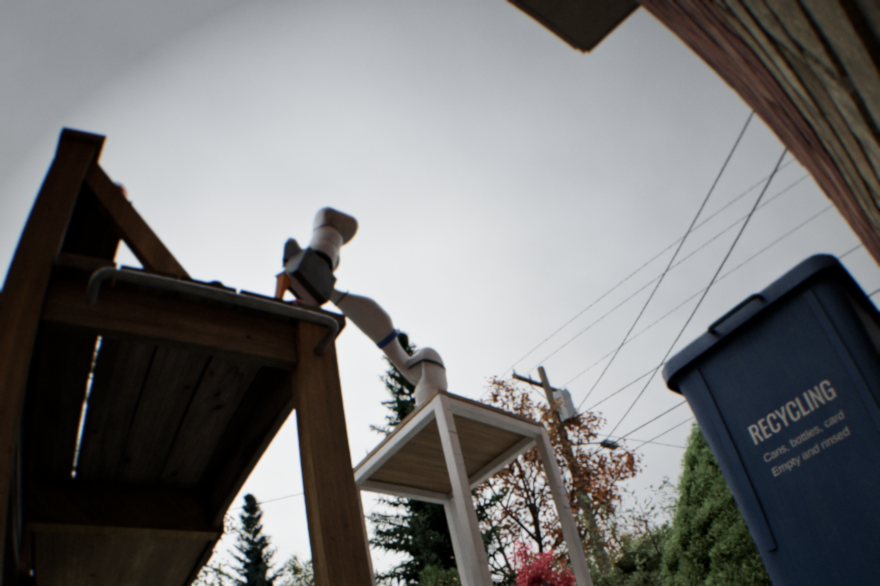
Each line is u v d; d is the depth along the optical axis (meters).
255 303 0.781
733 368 1.239
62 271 0.666
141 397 0.989
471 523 1.217
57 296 0.667
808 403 1.110
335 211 1.157
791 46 0.275
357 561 0.839
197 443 1.180
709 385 1.292
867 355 1.003
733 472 1.266
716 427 1.283
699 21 0.596
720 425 1.274
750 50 0.438
